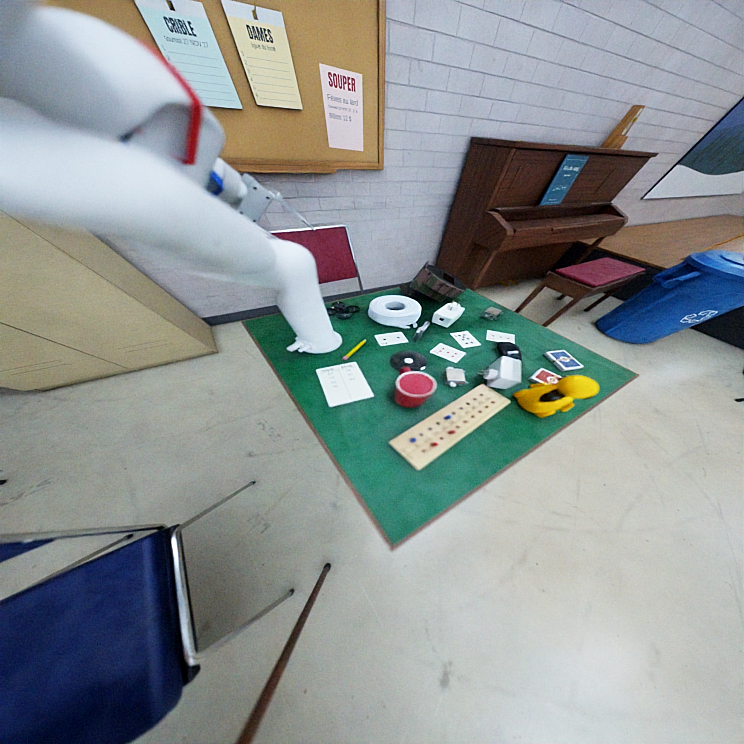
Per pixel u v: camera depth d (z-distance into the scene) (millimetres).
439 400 485
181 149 280
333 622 677
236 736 544
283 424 1103
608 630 699
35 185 116
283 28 686
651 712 602
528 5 851
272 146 906
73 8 555
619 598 750
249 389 1232
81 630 388
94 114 186
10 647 371
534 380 531
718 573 811
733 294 1205
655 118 1523
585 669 645
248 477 933
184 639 402
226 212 200
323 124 909
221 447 1010
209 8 620
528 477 1001
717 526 914
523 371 561
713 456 1125
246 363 1359
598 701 609
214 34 655
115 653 373
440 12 785
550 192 1360
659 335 1595
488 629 686
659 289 1425
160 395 1172
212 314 1501
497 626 691
